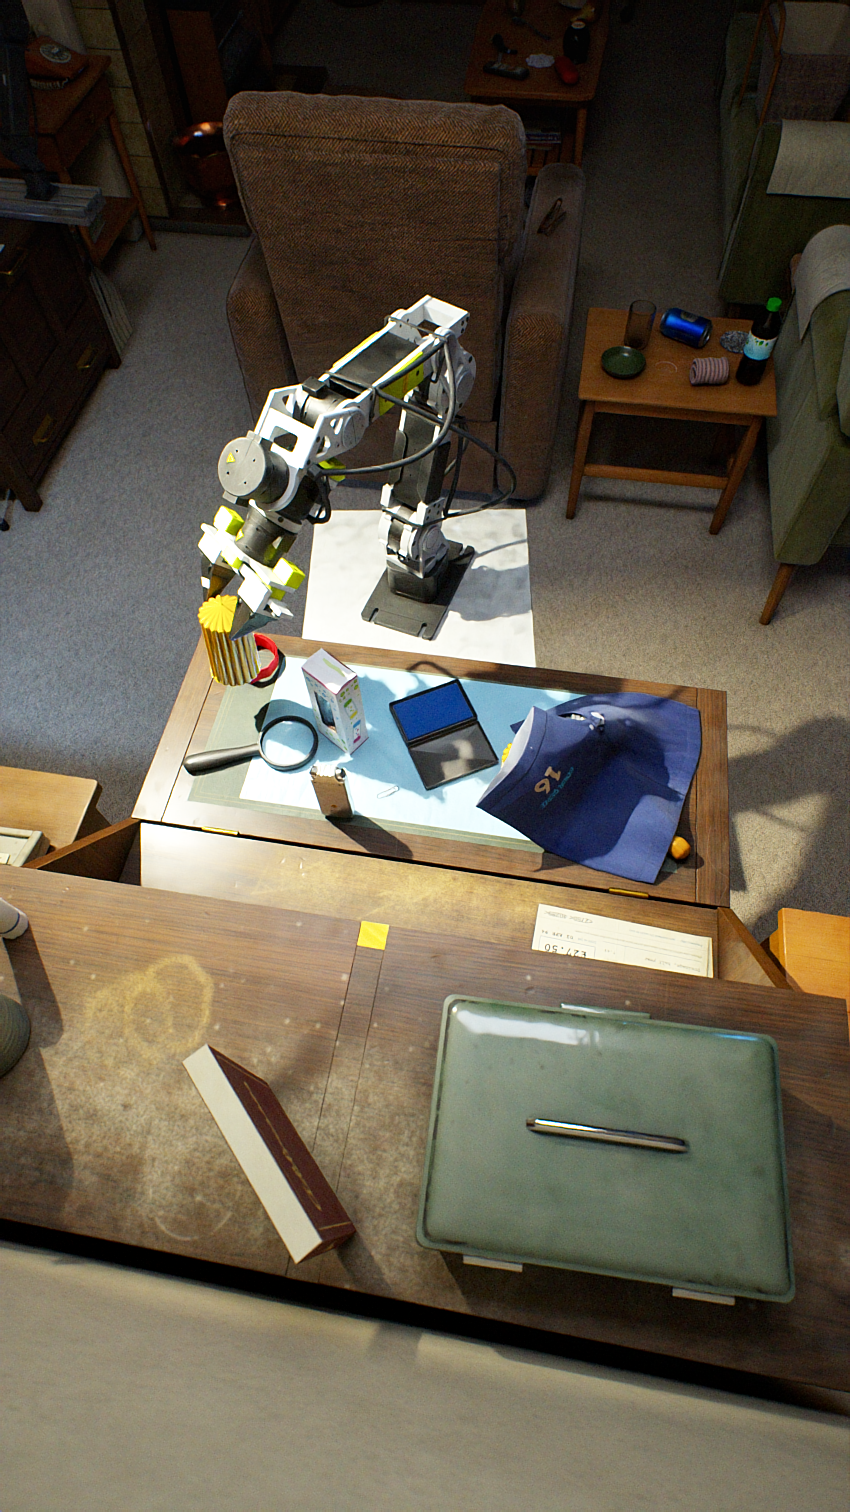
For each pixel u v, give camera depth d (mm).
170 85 3019
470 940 710
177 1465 255
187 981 698
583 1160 550
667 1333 568
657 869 1028
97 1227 608
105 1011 687
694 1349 563
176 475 2501
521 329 1895
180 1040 674
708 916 1008
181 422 2623
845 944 982
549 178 2188
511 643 1308
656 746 1115
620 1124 560
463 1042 590
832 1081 647
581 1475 324
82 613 2238
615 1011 615
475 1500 274
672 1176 544
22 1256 585
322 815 1089
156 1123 643
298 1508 240
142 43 2796
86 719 2065
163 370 2757
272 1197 454
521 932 1003
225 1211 611
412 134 1513
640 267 2996
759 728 2007
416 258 1716
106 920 727
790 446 1981
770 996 680
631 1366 615
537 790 992
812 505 1839
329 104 1536
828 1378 553
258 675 1186
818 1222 599
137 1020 683
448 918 1014
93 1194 619
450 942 710
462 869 1053
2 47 1938
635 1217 533
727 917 976
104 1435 269
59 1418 277
